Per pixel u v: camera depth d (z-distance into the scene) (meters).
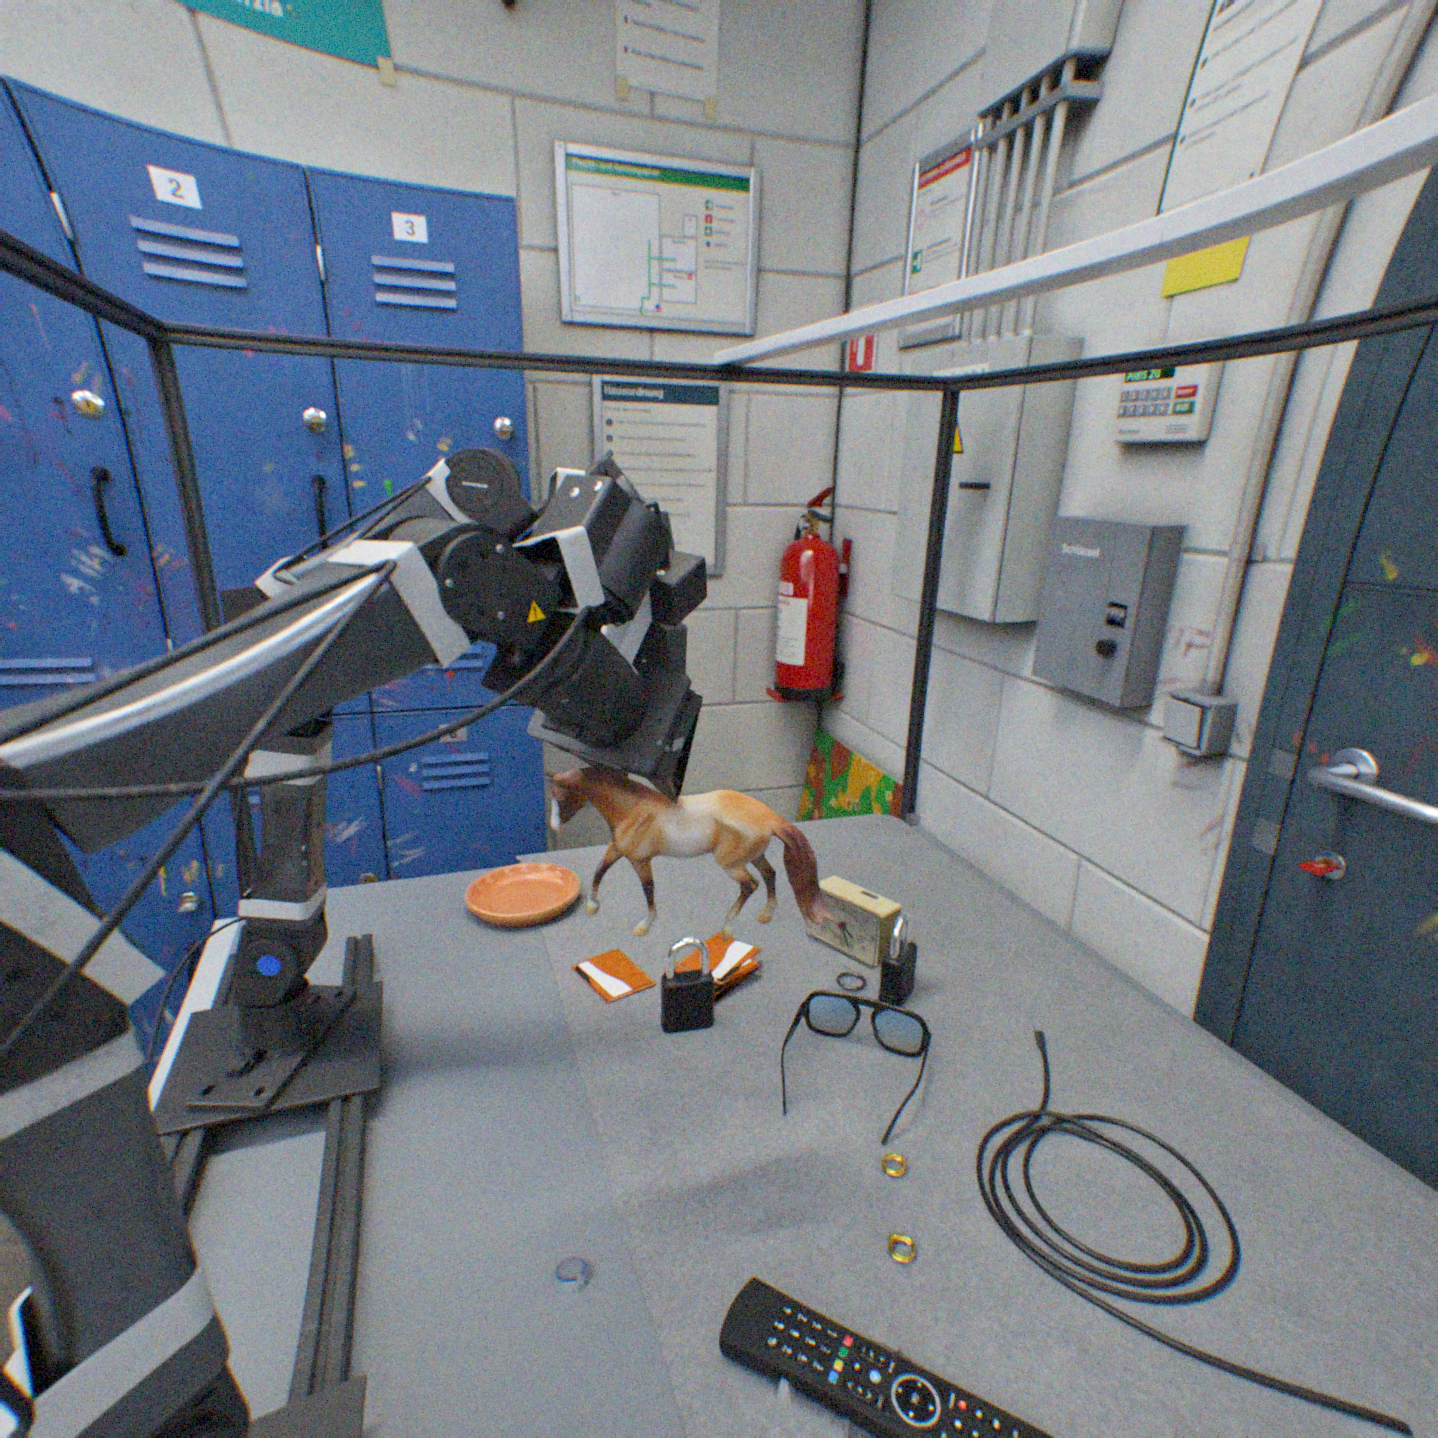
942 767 1.857
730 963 1.101
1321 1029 1.094
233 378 1.410
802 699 2.208
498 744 1.711
